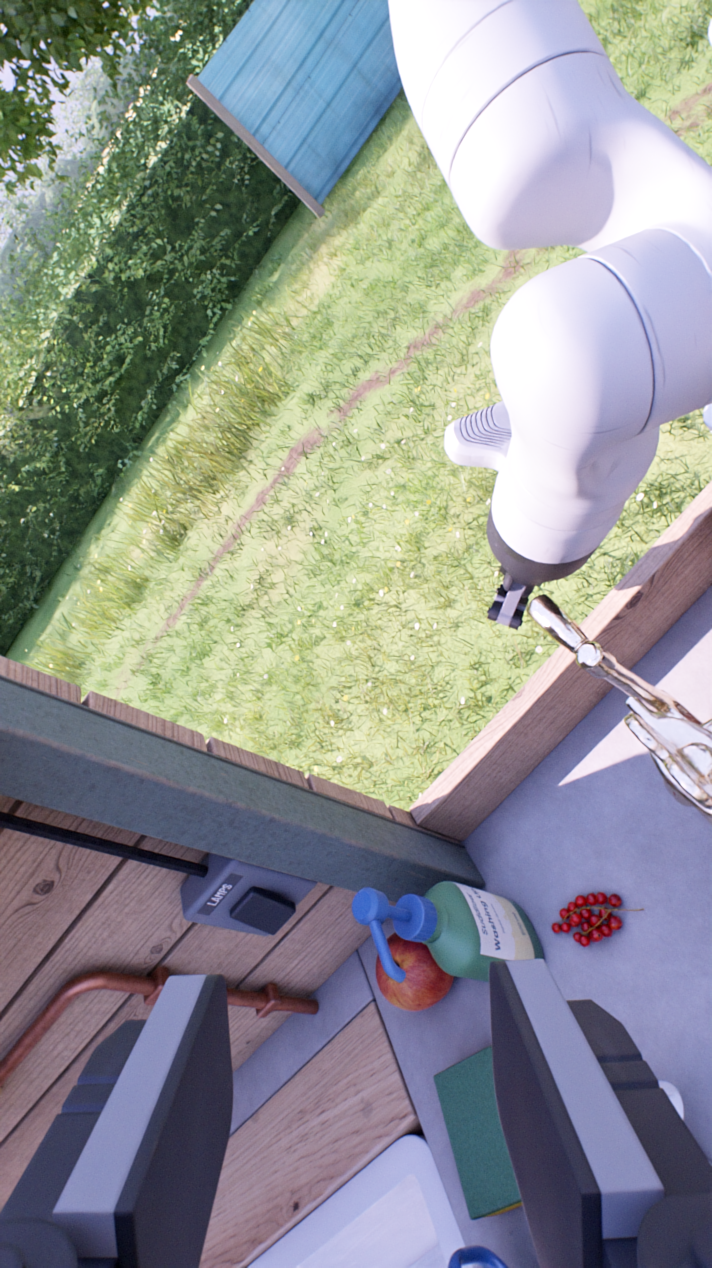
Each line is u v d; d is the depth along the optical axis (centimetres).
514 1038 7.3
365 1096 61.6
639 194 23.5
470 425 40.9
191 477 569.7
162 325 804.6
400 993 56.3
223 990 8.7
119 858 52.2
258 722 343.1
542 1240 6.4
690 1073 43.7
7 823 44.3
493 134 23.2
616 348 21.5
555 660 58.2
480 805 63.5
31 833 45.3
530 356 22.6
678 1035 45.2
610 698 60.5
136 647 530.3
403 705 266.6
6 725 37.3
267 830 48.2
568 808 58.9
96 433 834.4
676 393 22.9
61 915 53.5
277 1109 68.7
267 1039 74.1
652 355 21.8
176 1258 6.1
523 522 37.0
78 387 818.0
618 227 25.3
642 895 51.0
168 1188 6.0
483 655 245.0
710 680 54.2
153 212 726.7
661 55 320.6
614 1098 6.0
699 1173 5.6
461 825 64.2
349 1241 60.8
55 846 49.5
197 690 412.8
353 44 615.8
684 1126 6.1
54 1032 61.3
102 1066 7.4
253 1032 72.3
